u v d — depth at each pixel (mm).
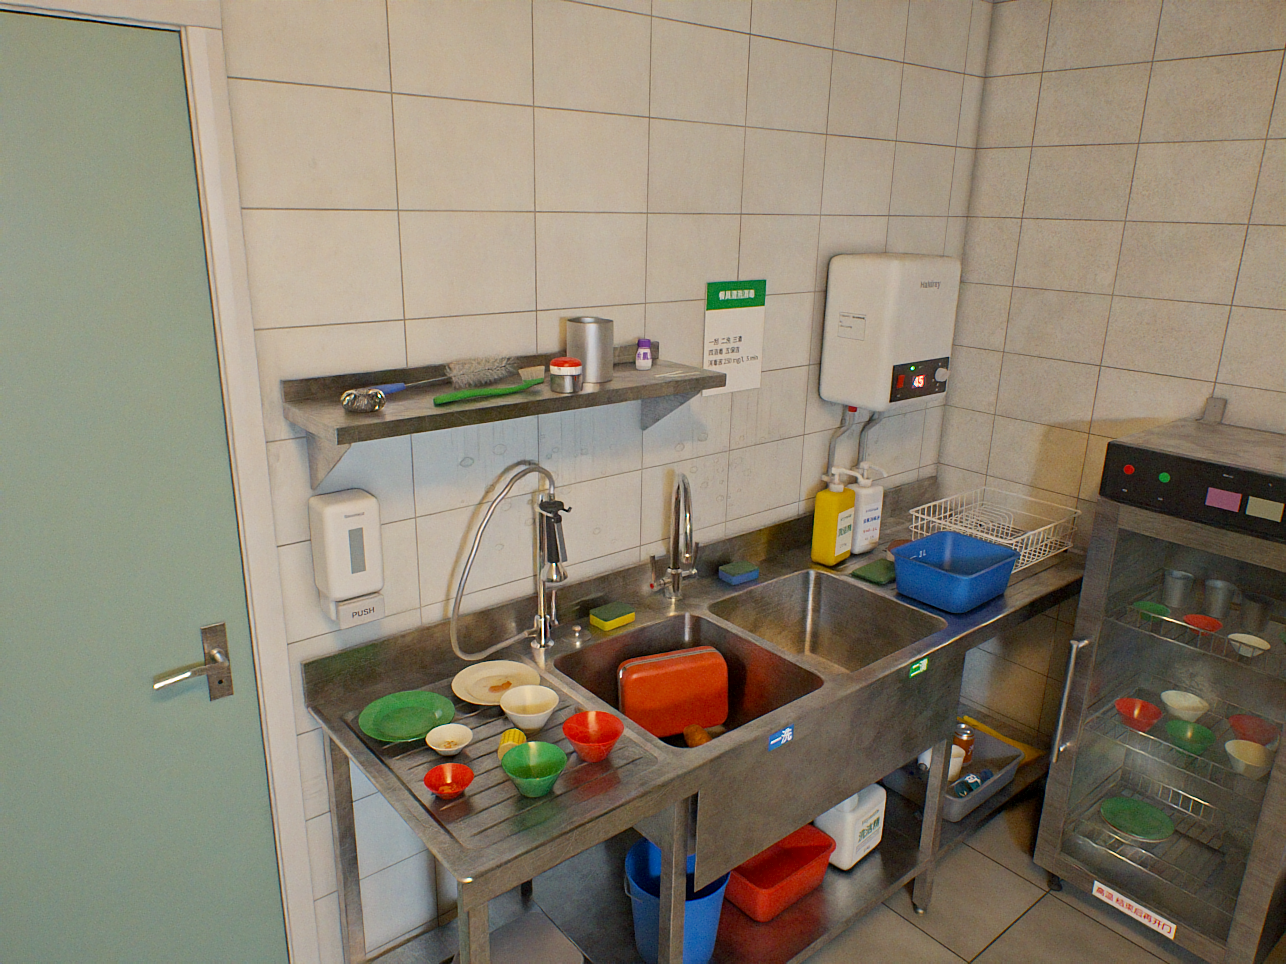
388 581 1855
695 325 2226
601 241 1989
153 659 1598
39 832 1546
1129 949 2362
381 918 2051
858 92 2397
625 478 2201
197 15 1394
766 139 2228
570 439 2065
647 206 2046
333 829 1867
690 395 2035
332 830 1874
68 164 1348
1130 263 2511
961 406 2985
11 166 1306
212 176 1461
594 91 1887
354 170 1613
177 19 1380
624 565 2269
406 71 1630
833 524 2508
